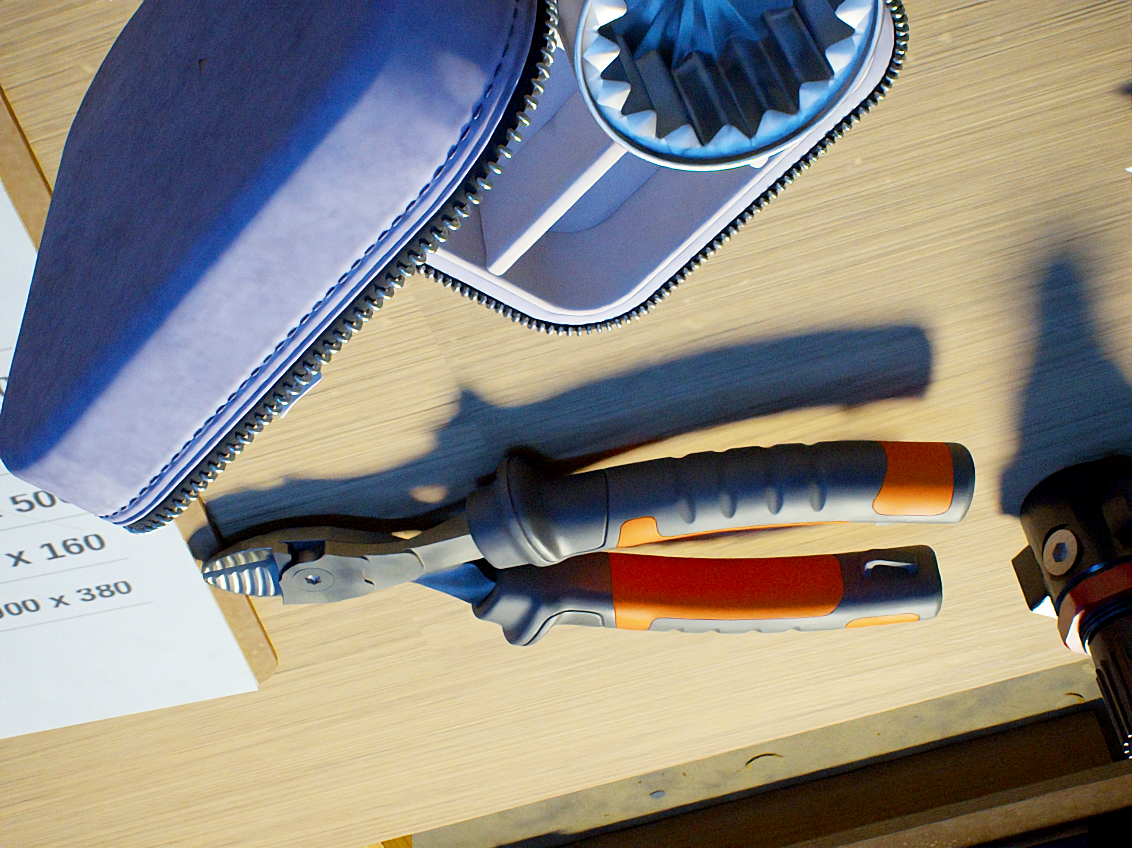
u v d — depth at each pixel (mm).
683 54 281
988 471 473
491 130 202
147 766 528
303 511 449
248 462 432
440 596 483
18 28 332
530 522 428
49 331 248
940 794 1994
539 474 438
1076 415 460
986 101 376
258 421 228
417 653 502
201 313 215
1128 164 395
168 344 218
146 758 525
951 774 2004
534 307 361
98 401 225
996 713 1990
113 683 485
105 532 437
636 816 2061
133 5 332
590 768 562
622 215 371
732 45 279
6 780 524
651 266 356
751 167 342
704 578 465
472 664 510
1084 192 400
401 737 534
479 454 441
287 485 440
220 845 568
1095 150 391
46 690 484
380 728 529
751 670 531
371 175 202
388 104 197
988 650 540
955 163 388
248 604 470
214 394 224
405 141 200
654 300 364
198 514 439
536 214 342
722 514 431
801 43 272
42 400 235
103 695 489
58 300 252
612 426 439
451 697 521
